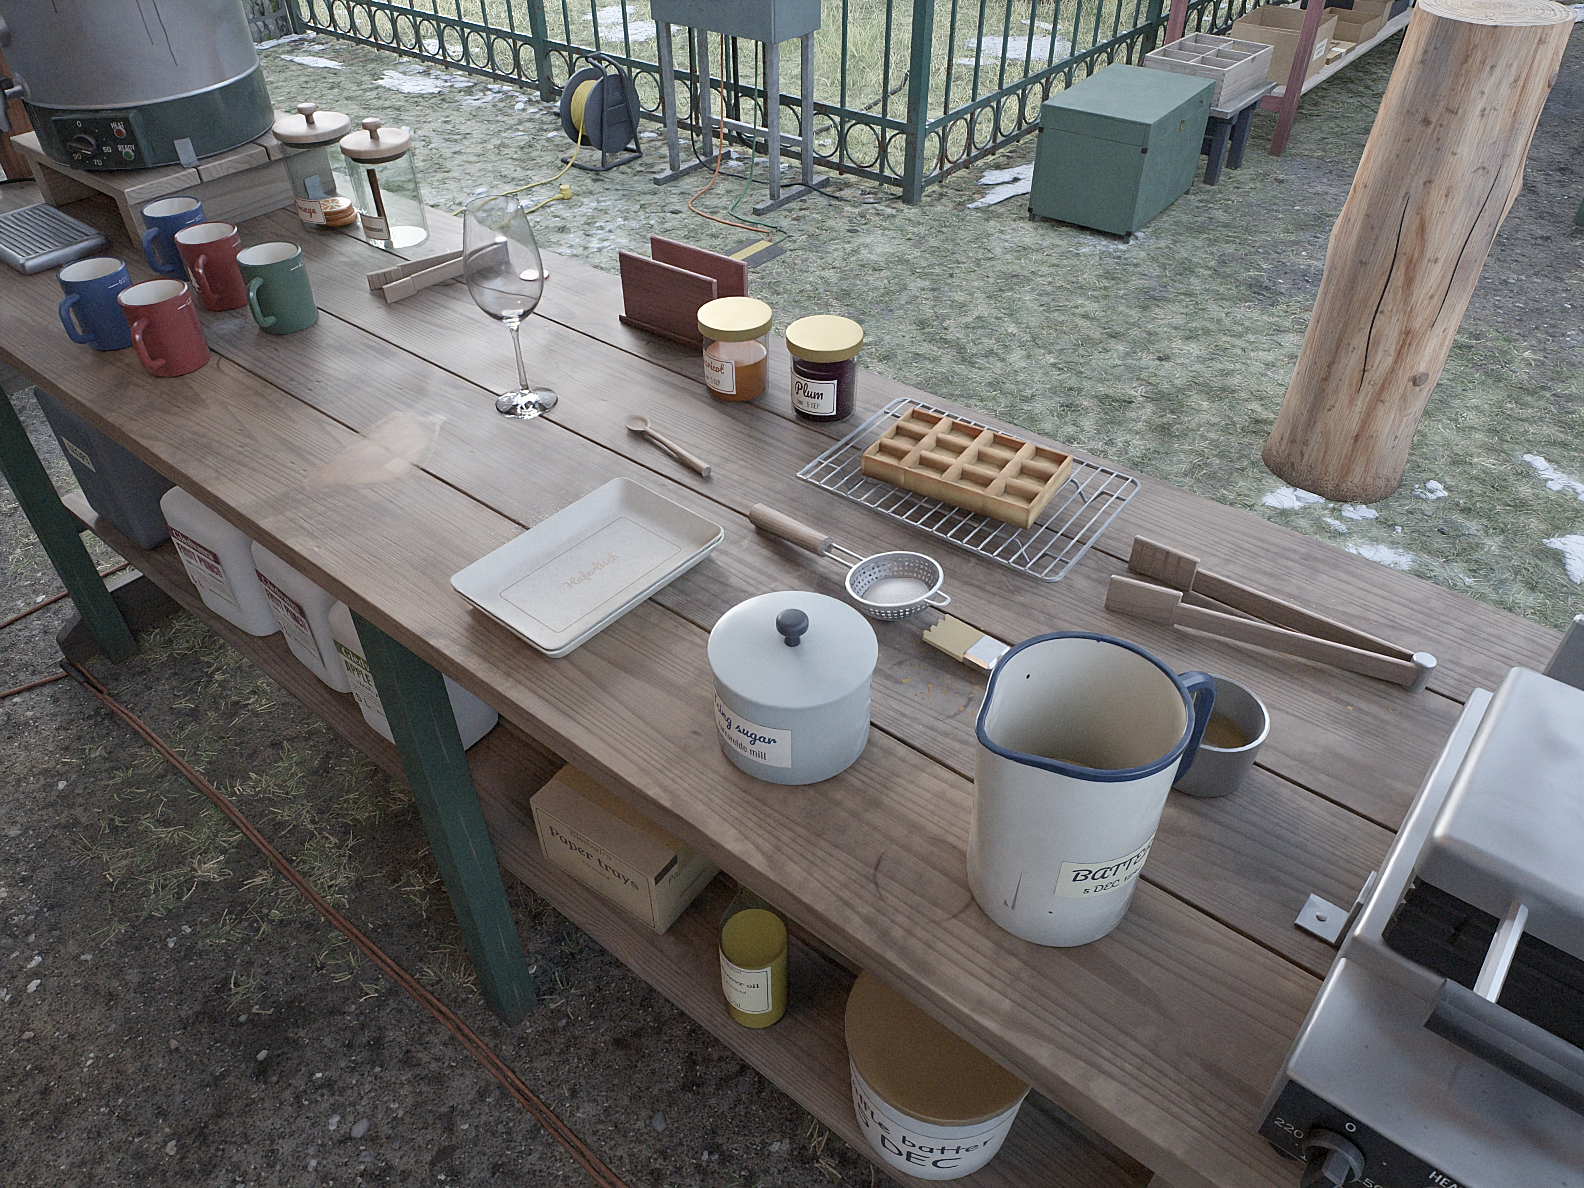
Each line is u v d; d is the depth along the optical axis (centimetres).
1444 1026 49.0
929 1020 109.2
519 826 148.3
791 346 117.1
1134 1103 64.8
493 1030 164.6
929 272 360.1
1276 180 419.5
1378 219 224.5
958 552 104.6
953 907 75.1
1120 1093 65.2
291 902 182.1
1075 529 107.0
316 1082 158.8
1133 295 347.2
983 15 393.0
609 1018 165.8
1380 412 247.1
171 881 185.5
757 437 120.3
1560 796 56.4
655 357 134.4
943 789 82.9
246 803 198.0
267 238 164.3
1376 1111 55.7
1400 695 89.5
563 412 125.0
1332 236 242.6
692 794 82.9
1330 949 72.2
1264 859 77.7
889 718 88.5
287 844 191.0
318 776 202.6
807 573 102.5
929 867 77.6
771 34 364.5
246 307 146.7
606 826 133.2
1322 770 83.7
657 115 469.3
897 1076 105.0
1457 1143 54.4
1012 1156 114.8
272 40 601.0
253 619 174.6
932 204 405.2
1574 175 421.4
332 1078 159.3
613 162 439.0
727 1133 152.6
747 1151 150.7
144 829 193.9
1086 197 375.8
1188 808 81.2
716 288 129.3
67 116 151.5
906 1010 110.1
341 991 169.7
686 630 96.8
